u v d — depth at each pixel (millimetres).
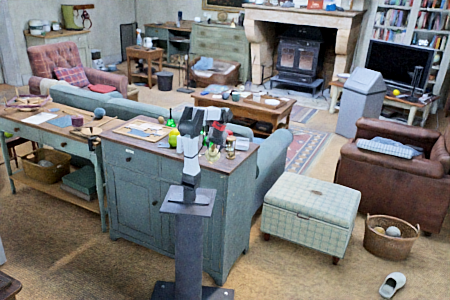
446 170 2827
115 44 7716
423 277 2553
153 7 7770
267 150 2837
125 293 2307
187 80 6193
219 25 6513
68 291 2300
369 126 3534
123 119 2978
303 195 2652
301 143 4491
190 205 1776
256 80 6656
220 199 2142
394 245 2728
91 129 2476
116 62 7836
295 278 2489
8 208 3043
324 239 2548
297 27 6159
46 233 2784
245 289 2382
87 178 2938
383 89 4470
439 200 2793
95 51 6983
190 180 1758
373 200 3024
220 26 6459
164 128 2528
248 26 5928
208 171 2107
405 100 4746
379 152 2888
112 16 7462
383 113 5131
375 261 2676
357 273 2558
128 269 2492
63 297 2257
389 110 5233
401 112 5365
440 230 3048
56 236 2759
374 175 2947
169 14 7657
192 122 1634
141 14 7967
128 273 2459
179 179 2231
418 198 2854
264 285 2420
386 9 5584
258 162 2654
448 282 2521
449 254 2783
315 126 5038
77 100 3128
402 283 2449
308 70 6098
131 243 2728
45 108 2830
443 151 2915
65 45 4586
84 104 3110
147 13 7889
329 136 4730
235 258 2511
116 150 2392
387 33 5686
